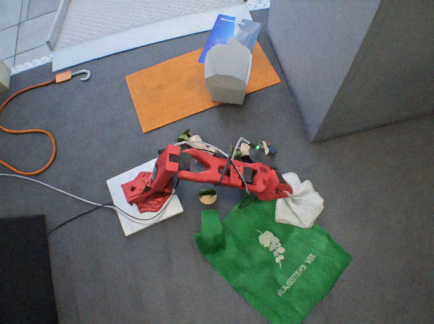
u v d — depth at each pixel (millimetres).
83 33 1081
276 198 773
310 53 714
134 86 965
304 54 752
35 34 1836
